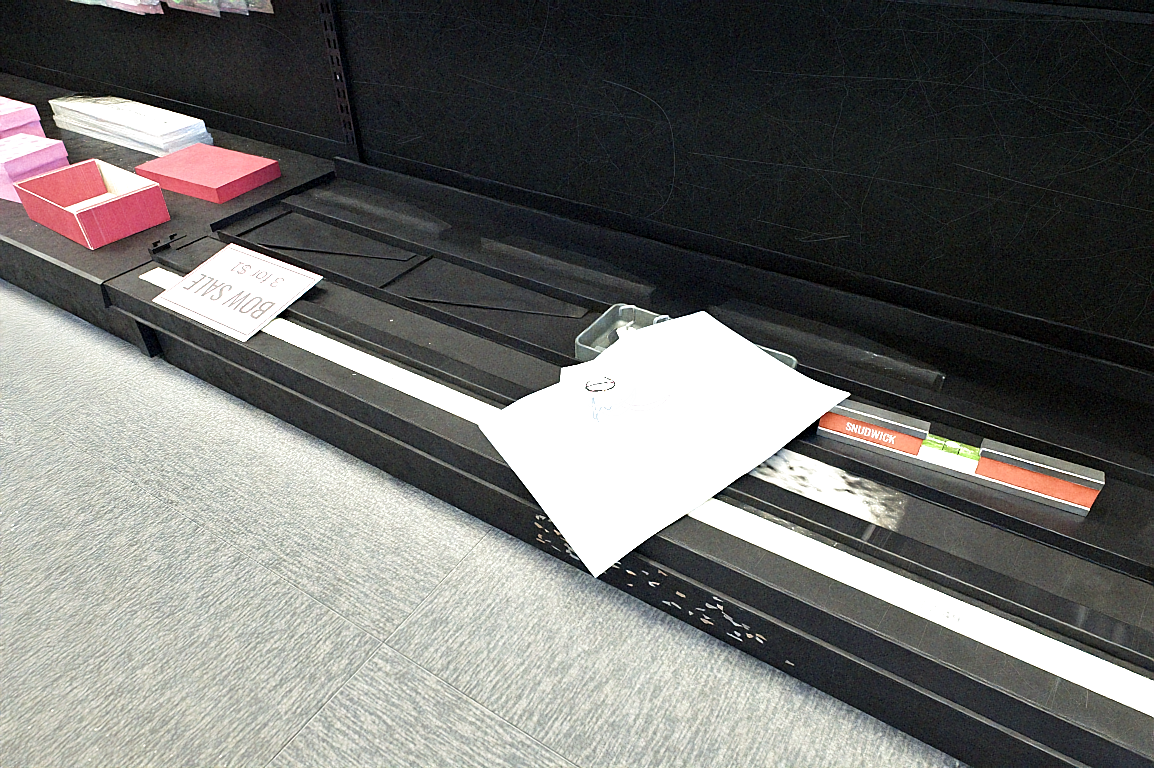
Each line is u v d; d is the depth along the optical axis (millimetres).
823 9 796
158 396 1051
